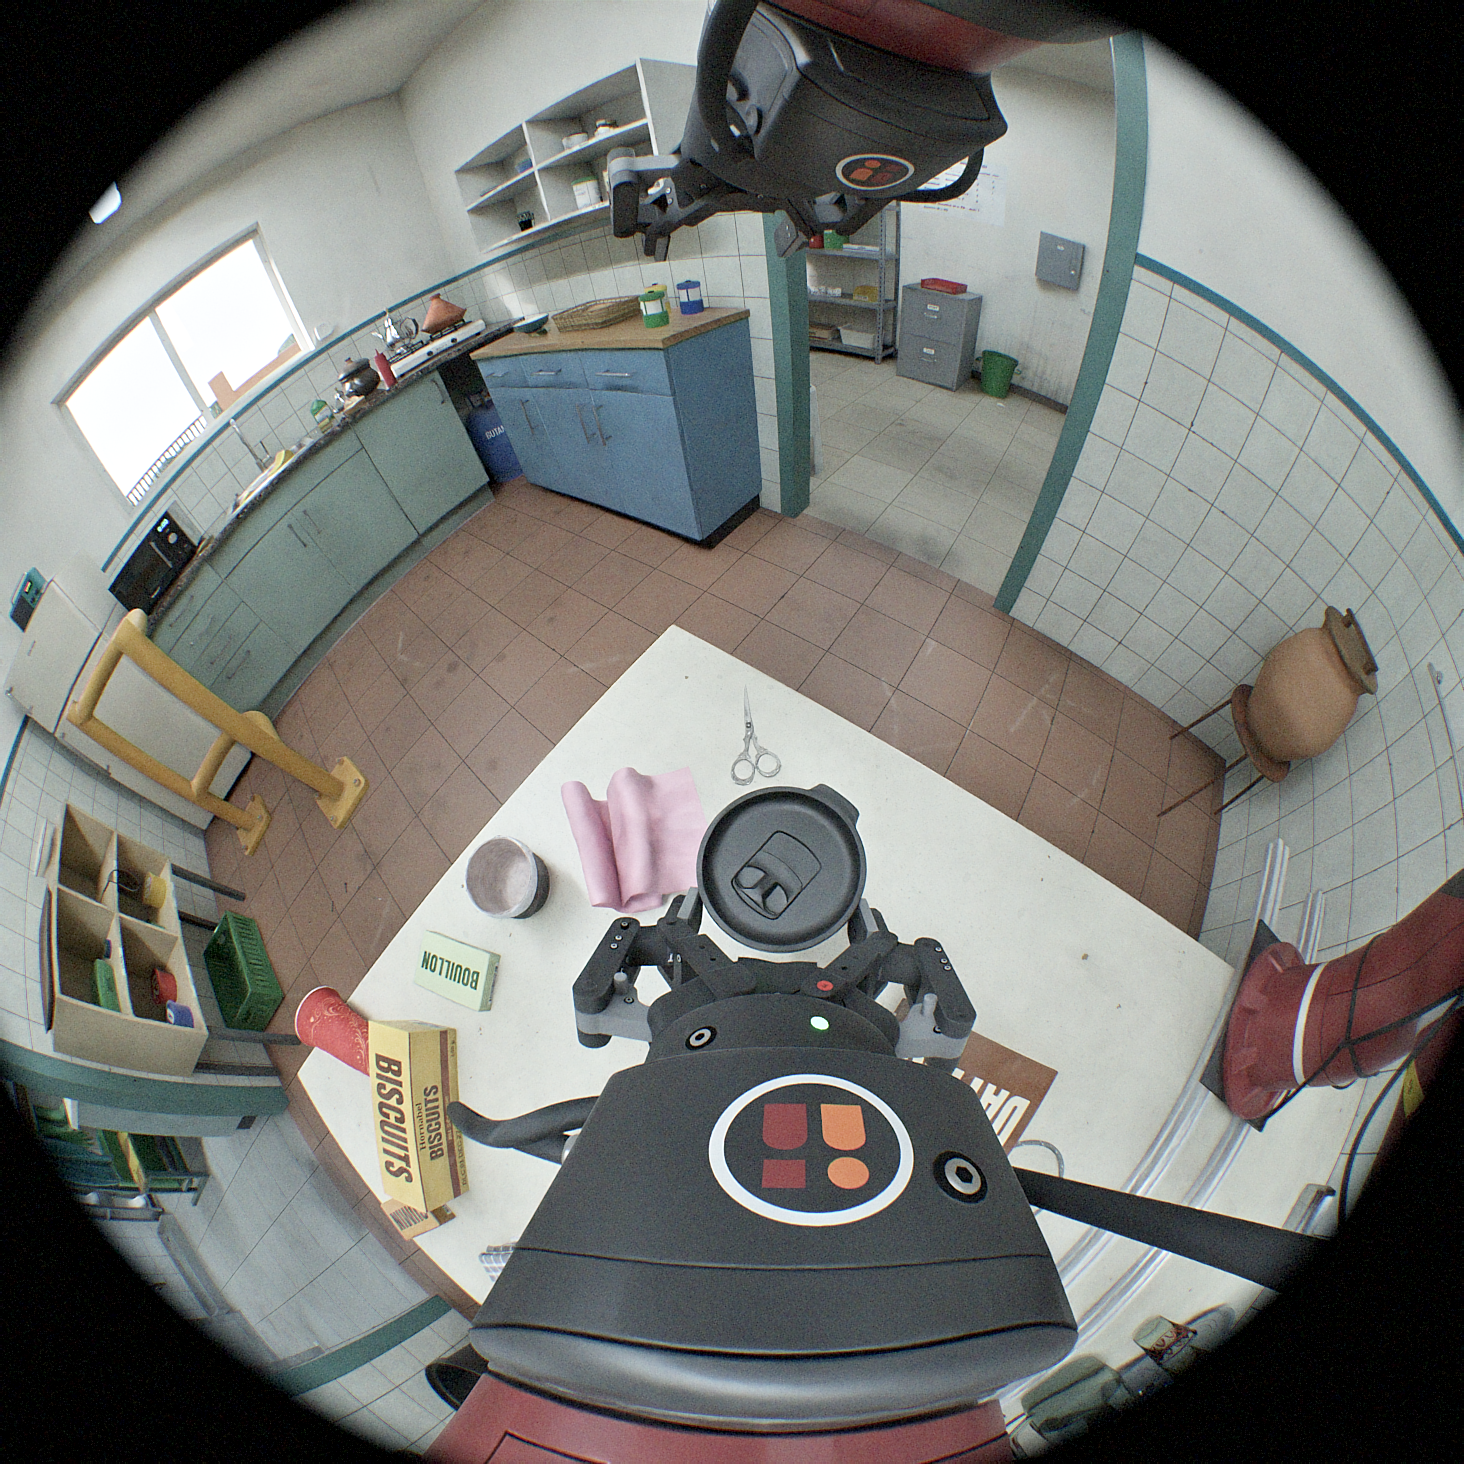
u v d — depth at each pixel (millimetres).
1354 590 334
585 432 1441
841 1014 98
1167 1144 157
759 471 1686
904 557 1616
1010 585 1334
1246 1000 189
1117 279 426
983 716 1252
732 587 1621
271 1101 680
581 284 1308
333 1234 470
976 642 1387
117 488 648
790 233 172
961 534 1662
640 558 1767
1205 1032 220
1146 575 929
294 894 1184
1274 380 277
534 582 1788
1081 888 343
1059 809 1074
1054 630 1327
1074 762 1133
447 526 2088
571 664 1531
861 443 2089
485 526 2102
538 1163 272
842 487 1883
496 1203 243
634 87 430
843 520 1758
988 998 313
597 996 130
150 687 918
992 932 342
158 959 582
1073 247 1237
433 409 1602
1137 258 347
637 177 103
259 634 1402
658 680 522
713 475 1486
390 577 1953
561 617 1655
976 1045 265
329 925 1121
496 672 1562
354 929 1114
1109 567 1014
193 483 1020
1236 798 830
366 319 1316
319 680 1731
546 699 1470
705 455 1396
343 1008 317
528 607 1713
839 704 1333
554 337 1231
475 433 2016
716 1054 53
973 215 1506
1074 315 1675
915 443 2067
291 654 1594
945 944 345
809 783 440
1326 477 284
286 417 1296
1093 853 991
